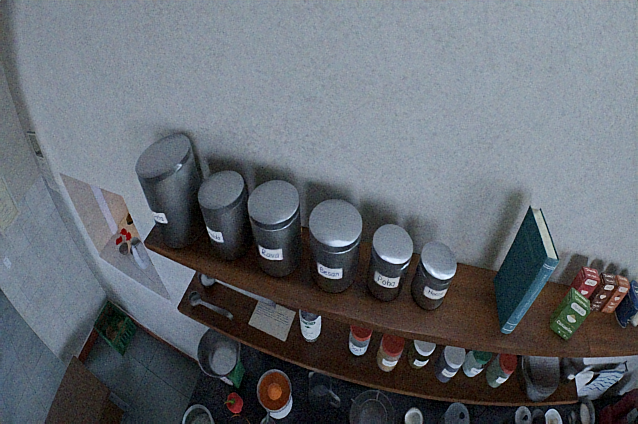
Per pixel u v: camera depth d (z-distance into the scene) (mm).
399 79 480
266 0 468
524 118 418
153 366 2091
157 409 1844
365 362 812
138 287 1644
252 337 877
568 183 434
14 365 1678
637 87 238
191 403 1183
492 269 641
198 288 999
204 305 931
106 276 1922
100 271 1938
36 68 789
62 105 861
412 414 1114
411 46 439
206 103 644
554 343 469
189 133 716
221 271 676
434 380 748
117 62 647
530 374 633
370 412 1125
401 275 561
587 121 349
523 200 507
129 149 848
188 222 697
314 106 567
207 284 1006
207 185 649
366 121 549
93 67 685
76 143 974
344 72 508
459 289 613
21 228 1300
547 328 500
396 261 536
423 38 423
